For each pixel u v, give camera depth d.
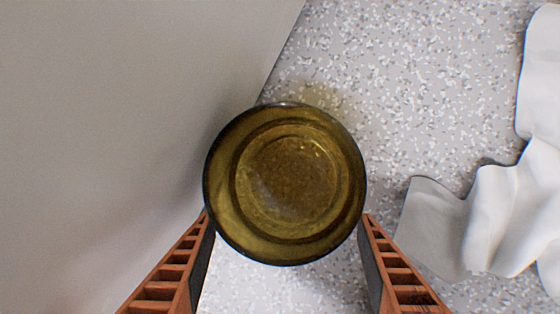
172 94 0.133
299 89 0.264
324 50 0.264
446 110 0.255
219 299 0.265
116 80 0.099
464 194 0.252
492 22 0.254
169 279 0.160
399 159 0.257
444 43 0.257
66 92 0.084
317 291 0.259
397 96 0.258
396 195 0.256
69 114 0.088
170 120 0.141
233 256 0.265
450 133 0.254
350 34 0.263
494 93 0.253
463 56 0.255
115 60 0.095
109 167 0.116
